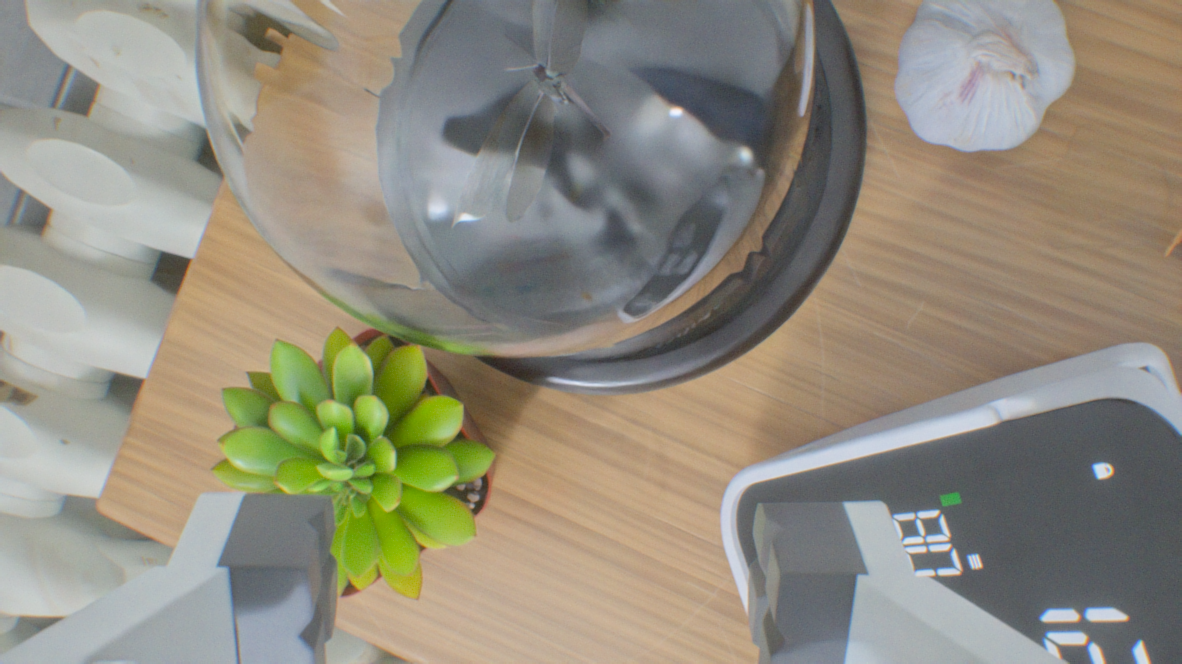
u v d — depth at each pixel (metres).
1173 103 0.411
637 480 0.439
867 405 0.426
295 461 0.377
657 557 0.438
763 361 0.432
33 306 0.631
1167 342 0.411
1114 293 0.414
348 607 0.456
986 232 0.420
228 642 0.143
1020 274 0.418
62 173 0.628
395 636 0.453
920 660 0.137
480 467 0.385
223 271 0.465
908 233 0.424
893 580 0.142
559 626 0.443
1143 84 0.412
